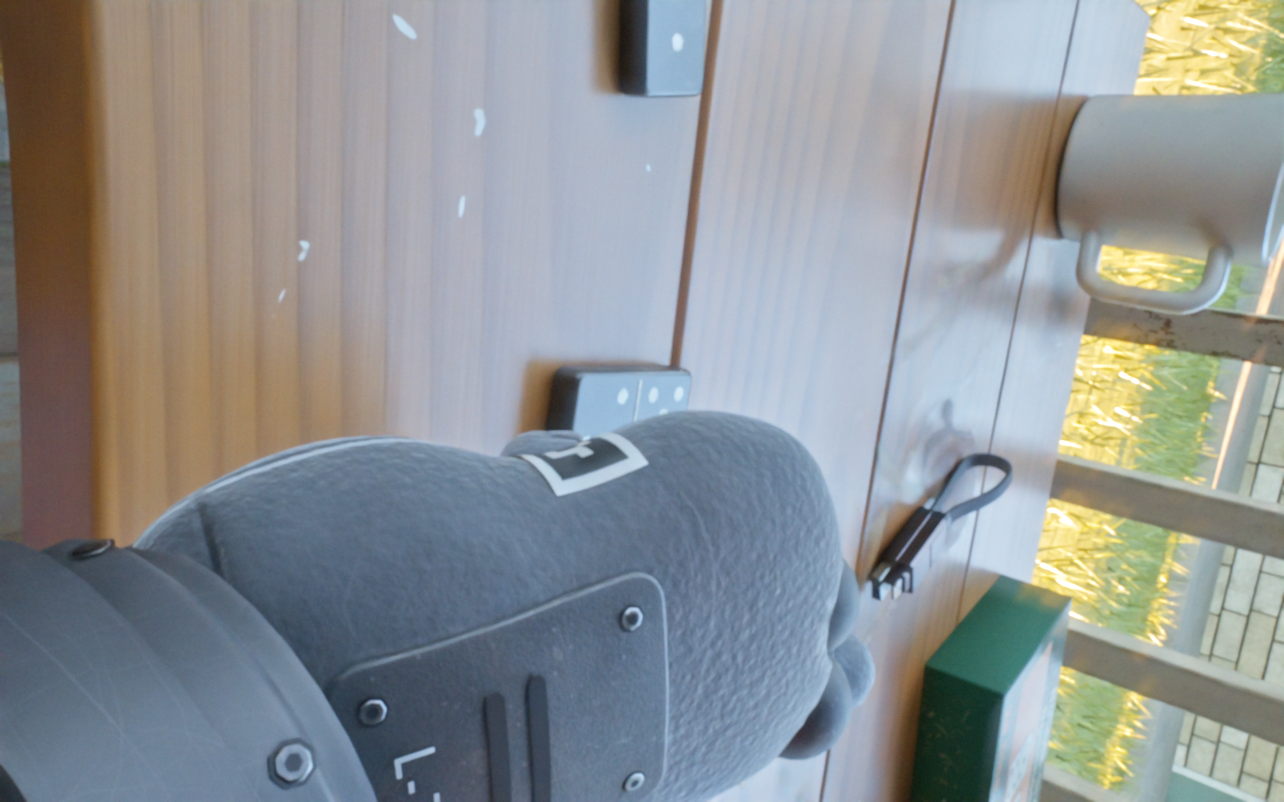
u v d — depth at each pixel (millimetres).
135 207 146
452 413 205
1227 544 731
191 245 153
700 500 122
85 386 149
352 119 171
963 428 477
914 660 493
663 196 246
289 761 84
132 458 153
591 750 118
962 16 369
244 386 166
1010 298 491
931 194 383
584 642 113
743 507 125
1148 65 3402
